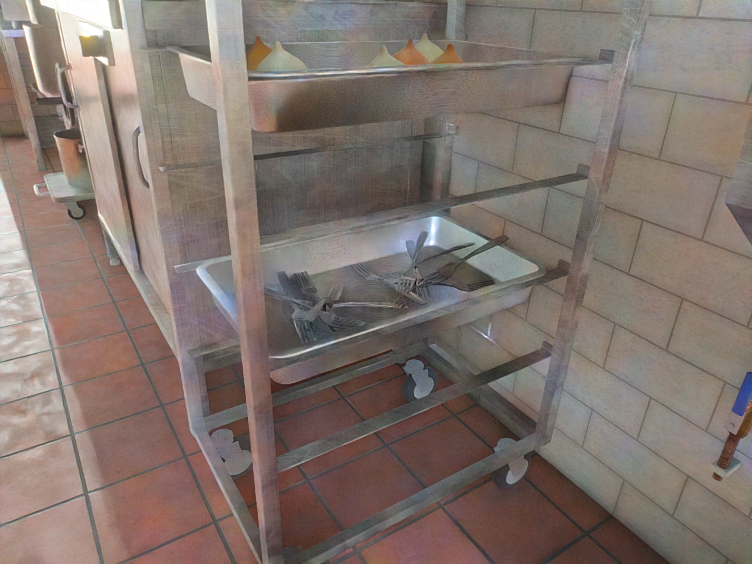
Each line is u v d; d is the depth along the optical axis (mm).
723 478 907
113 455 1230
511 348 1267
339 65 921
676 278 896
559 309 1119
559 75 799
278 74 562
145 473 1188
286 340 856
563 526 1100
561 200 1052
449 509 1129
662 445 990
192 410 1082
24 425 1305
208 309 1166
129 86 1141
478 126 1192
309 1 1008
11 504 1108
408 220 1153
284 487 1166
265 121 599
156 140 846
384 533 1074
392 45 963
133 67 790
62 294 1855
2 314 1733
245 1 949
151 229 1311
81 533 1054
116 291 1884
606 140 838
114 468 1198
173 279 951
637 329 978
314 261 1054
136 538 1048
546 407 1080
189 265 947
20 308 1768
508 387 1308
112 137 1404
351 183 1232
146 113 823
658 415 983
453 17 1047
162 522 1081
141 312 1769
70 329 1670
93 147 1700
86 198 2381
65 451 1237
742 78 751
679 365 927
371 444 1284
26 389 1420
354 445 1279
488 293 887
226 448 1119
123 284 1929
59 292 1866
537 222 1115
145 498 1130
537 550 1051
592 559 1038
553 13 973
